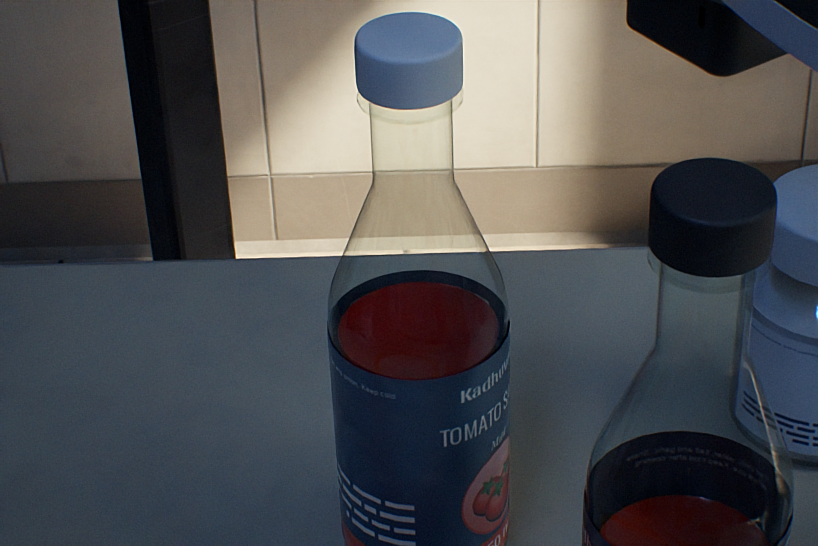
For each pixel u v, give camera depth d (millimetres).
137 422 636
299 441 625
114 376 659
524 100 1932
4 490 608
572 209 2016
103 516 596
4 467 618
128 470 615
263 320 685
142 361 666
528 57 1901
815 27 532
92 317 690
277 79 1916
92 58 1899
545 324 677
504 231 2033
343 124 1949
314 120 1946
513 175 1989
